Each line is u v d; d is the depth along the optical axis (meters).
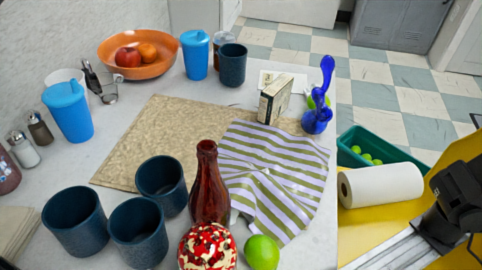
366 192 0.874
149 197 0.497
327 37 2.727
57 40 0.806
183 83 0.886
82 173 0.643
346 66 2.395
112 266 0.511
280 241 0.549
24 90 0.732
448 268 0.796
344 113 1.985
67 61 0.855
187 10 1.423
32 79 0.749
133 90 0.852
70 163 0.661
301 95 0.870
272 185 0.584
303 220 0.566
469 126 1.949
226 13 1.457
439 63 2.353
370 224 0.918
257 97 0.855
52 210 0.482
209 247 0.370
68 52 0.853
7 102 0.693
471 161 0.451
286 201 0.575
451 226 0.491
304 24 2.846
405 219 0.928
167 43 0.958
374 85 2.227
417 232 0.553
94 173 0.645
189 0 1.390
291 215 0.570
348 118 1.952
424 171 1.490
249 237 0.559
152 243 0.453
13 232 0.514
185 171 0.655
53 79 0.730
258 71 0.948
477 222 0.451
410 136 1.858
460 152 0.851
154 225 0.531
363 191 0.873
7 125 0.703
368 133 1.632
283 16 2.843
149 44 0.935
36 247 0.528
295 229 0.563
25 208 0.546
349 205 0.897
